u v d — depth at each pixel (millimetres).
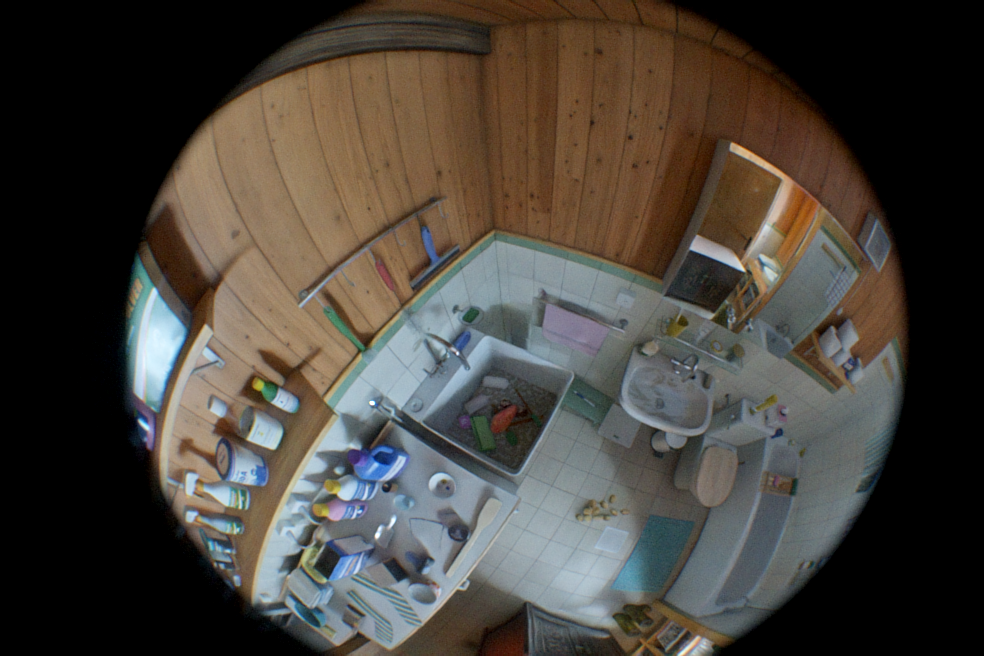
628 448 1612
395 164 473
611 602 806
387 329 741
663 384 1163
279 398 338
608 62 278
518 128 612
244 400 313
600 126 500
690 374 899
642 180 592
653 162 521
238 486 206
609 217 771
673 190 560
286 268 357
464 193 780
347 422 698
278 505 244
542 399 1330
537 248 1050
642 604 723
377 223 539
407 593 441
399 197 554
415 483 760
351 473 770
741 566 554
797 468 758
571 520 1313
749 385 937
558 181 743
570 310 1175
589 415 1582
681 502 1281
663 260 787
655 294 921
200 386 179
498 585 989
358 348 607
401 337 833
